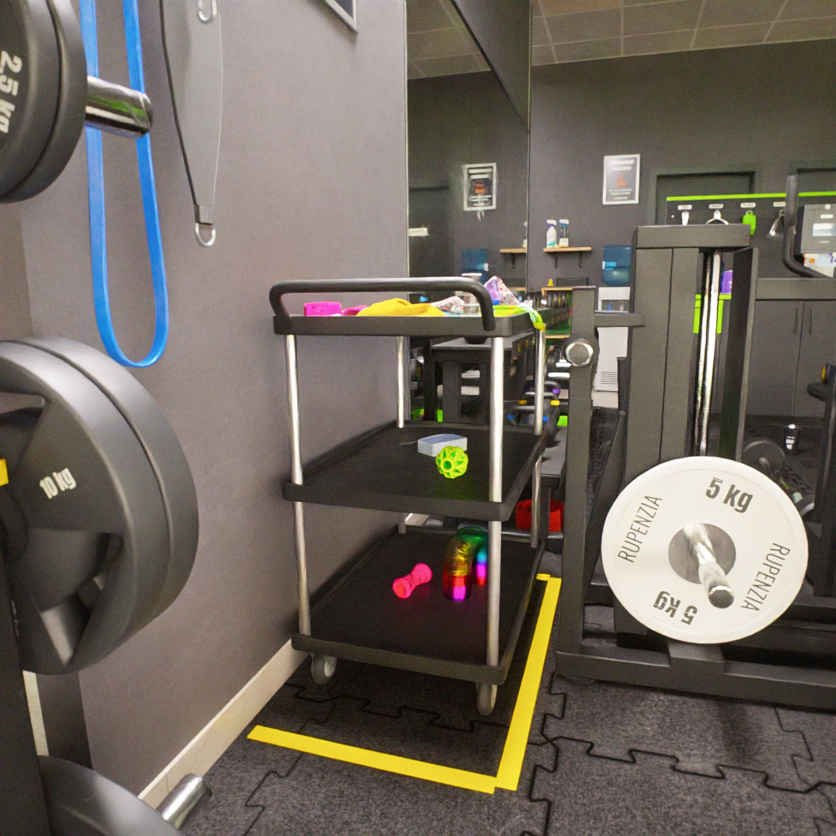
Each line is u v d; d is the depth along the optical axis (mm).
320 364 1630
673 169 5773
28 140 453
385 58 1947
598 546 1635
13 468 502
